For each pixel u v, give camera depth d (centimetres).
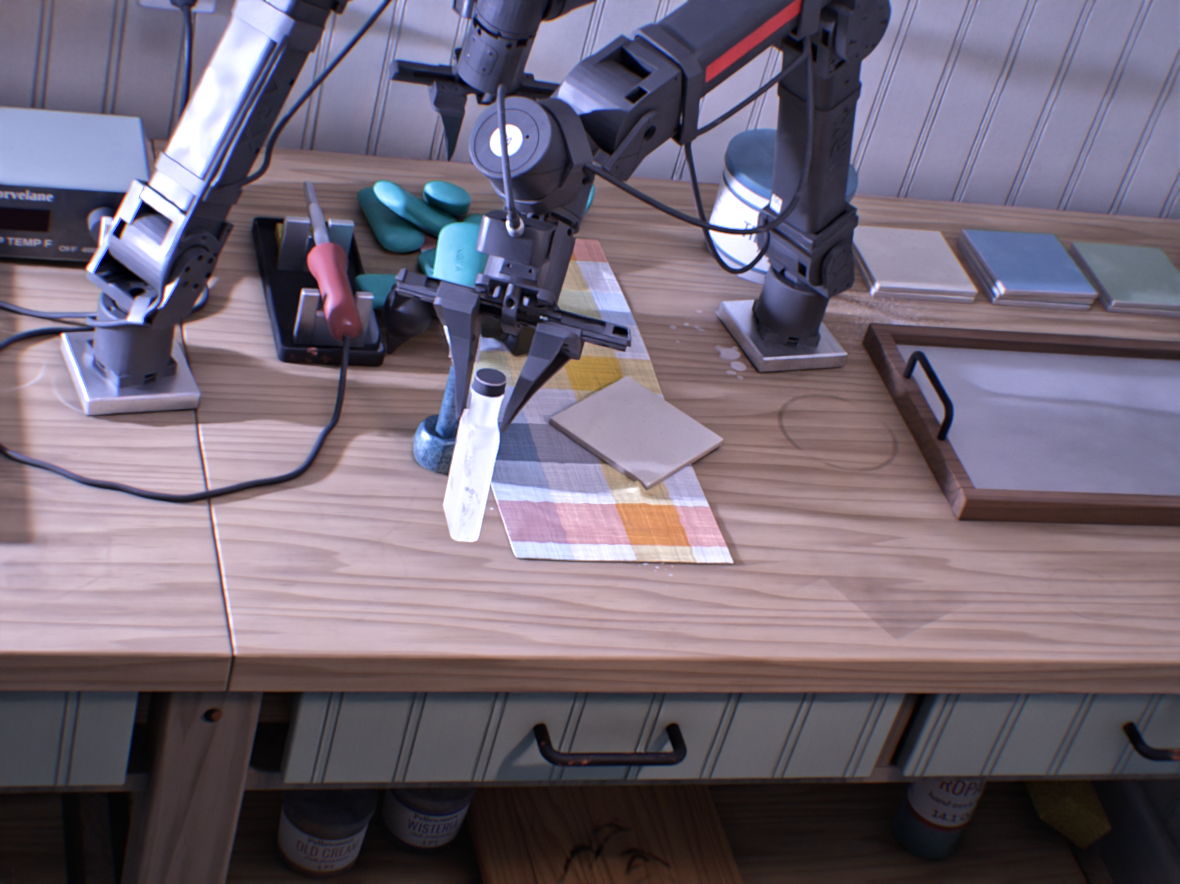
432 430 180.2
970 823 260.1
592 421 189.5
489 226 152.4
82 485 169.4
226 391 182.7
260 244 198.0
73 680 156.8
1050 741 190.7
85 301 188.0
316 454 178.2
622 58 164.3
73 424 174.9
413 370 191.0
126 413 177.5
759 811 253.6
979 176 239.8
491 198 216.4
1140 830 270.3
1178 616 188.3
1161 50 234.8
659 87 160.7
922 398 201.4
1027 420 204.8
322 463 178.2
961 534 190.5
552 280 160.2
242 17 169.1
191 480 172.8
